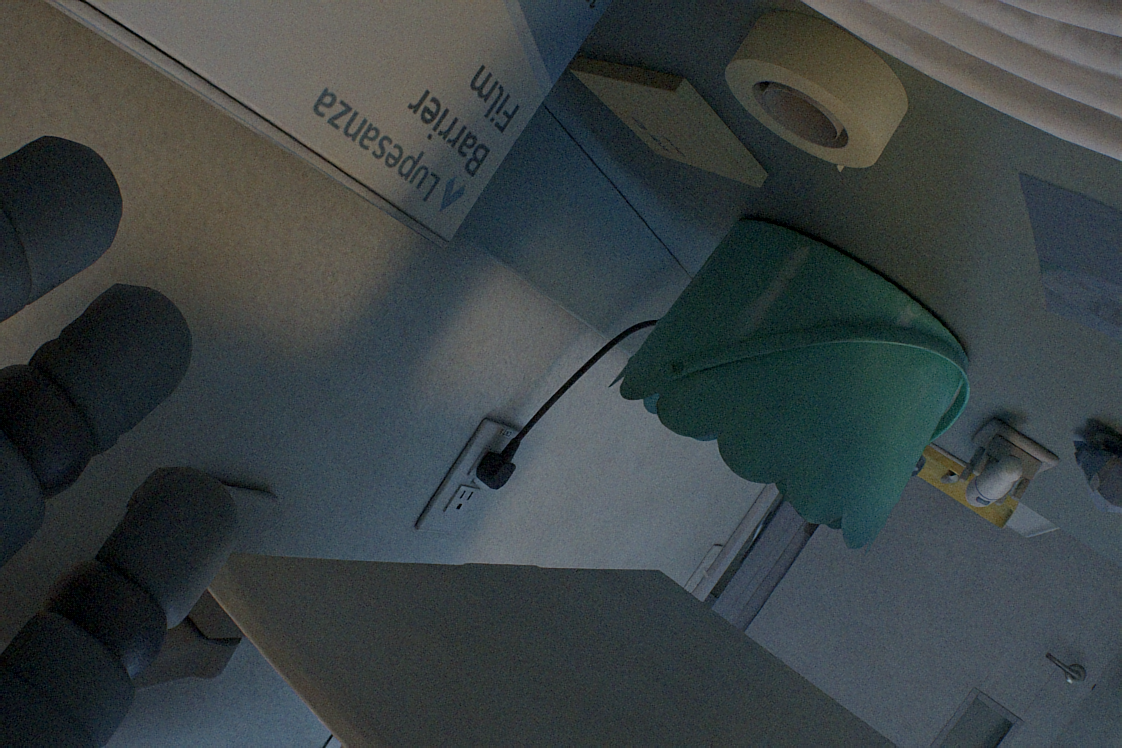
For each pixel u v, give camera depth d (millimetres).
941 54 100
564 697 278
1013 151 217
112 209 71
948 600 2373
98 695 73
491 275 602
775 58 224
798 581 2583
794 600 2576
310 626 220
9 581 407
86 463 79
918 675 2362
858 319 406
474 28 231
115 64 316
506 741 225
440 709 220
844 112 224
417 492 684
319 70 196
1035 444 519
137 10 149
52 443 73
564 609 373
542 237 589
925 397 420
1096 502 382
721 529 1585
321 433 552
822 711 471
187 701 590
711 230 569
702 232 593
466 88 244
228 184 394
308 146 208
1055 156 204
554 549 981
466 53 234
